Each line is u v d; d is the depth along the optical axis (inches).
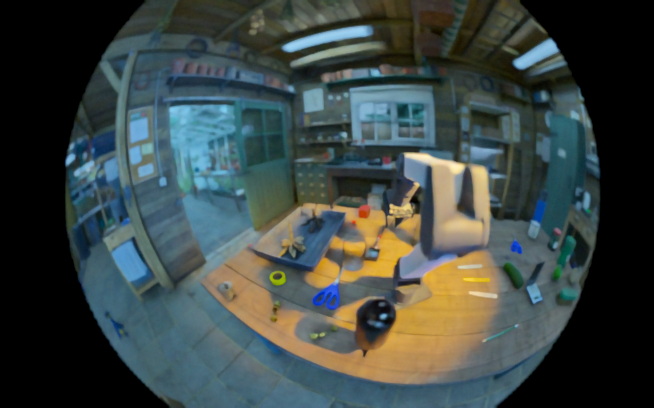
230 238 85.70
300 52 78.08
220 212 123.17
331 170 96.19
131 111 22.26
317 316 15.41
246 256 25.76
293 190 131.76
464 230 6.32
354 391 18.47
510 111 44.57
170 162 46.07
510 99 50.35
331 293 18.18
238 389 14.73
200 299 41.90
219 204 141.93
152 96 29.53
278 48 70.19
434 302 14.70
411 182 16.85
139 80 20.01
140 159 31.98
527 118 46.61
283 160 114.08
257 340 32.23
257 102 84.17
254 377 20.15
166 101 36.34
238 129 76.00
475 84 60.79
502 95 51.91
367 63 85.14
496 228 24.87
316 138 117.60
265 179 100.39
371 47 64.32
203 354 21.33
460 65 60.47
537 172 49.48
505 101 53.30
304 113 110.05
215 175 125.34
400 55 74.85
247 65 71.50
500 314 8.63
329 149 112.23
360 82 91.90
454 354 7.47
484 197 6.23
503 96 51.18
